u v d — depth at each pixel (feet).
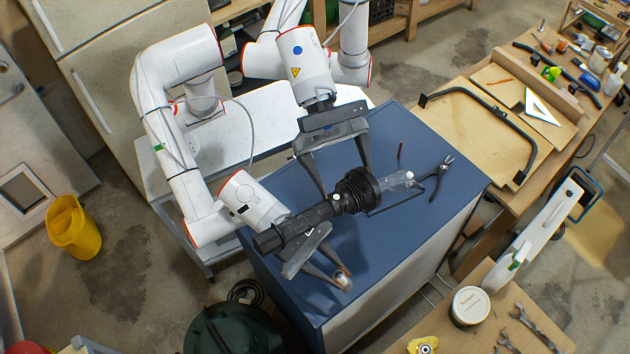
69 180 6.910
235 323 4.316
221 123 4.809
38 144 5.904
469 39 9.915
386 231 3.522
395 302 5.406
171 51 2.720
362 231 3.534
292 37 2.238
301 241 2.405
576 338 5.409
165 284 6.413
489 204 7.023
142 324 5.996
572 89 5.072
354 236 3.510
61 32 3.905
